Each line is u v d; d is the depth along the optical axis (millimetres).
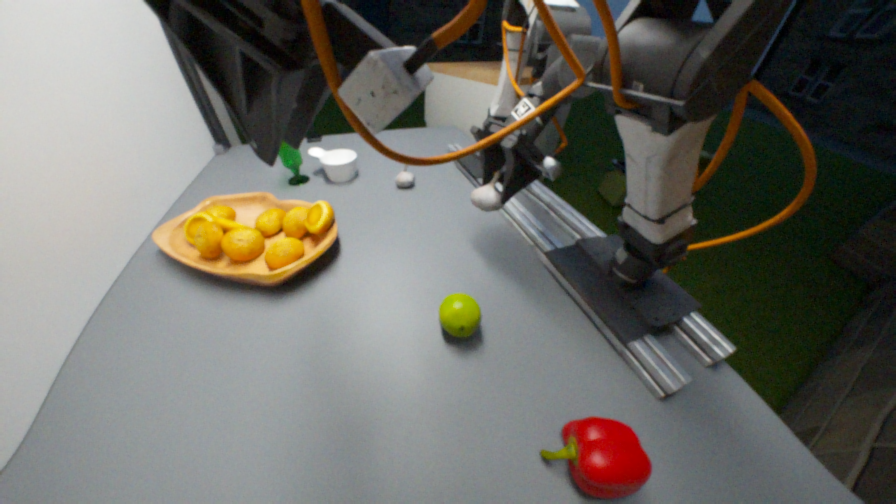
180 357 331
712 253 1560
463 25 100
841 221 2010
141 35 543
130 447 242
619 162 1931
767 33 117
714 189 2315
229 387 307
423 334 378
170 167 633
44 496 189
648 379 316
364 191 693
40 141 303
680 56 136
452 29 101
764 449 250
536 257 512
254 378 318
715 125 4652
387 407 301
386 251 513
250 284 423
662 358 314
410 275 466
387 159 860
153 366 317
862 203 2420
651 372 310
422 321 394
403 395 312
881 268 1269
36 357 262
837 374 735
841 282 1356
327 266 477
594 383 325
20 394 230
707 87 137
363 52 115
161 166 598
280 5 92
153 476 226
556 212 595
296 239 476
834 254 1516
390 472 252
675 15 159
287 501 228
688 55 132
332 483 242
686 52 133
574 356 355
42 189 306
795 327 1110
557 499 235
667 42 143
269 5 89
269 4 89
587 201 2008
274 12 91
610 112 216
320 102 165
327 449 265
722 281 1367
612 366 343
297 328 377
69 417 251
